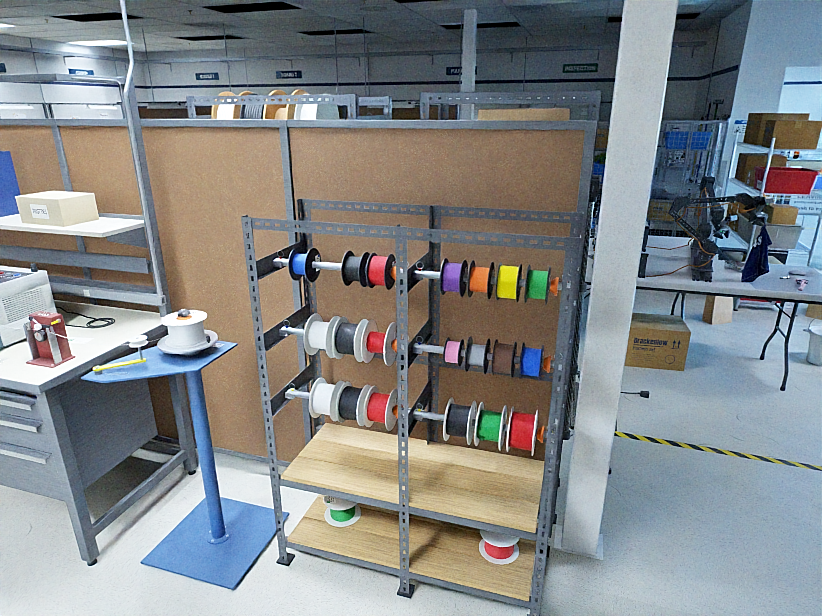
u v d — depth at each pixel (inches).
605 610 83.52
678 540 97.05
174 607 84.15
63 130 100.23
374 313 93.47
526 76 390.47
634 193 72.07
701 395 146.18
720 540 97.04
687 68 359.89
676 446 124.07
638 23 65.64
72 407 86.68
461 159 80.34
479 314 87.72
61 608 84.01
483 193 81.04
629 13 65.58
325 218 90.23
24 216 95.49
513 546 86.49
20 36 373.61
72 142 100.53
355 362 98.04
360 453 91.28
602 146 246.63
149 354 83.63
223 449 115.25
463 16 297.06
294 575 89.89
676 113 370.34
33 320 82.88
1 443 87.36
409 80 415.71
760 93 259.88
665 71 66.45
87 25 326.45
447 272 71.62
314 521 93.93
